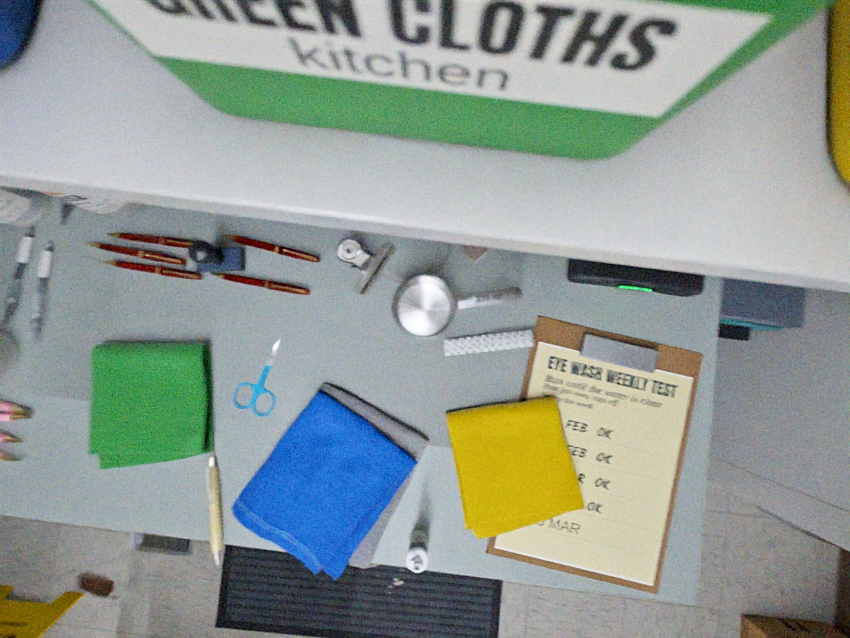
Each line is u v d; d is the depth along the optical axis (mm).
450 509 599
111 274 621
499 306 619
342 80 137
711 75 113
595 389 607
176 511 598
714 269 188
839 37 177
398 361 613
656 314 619
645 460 601
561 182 181
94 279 620
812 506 893
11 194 568
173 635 1444
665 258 180
